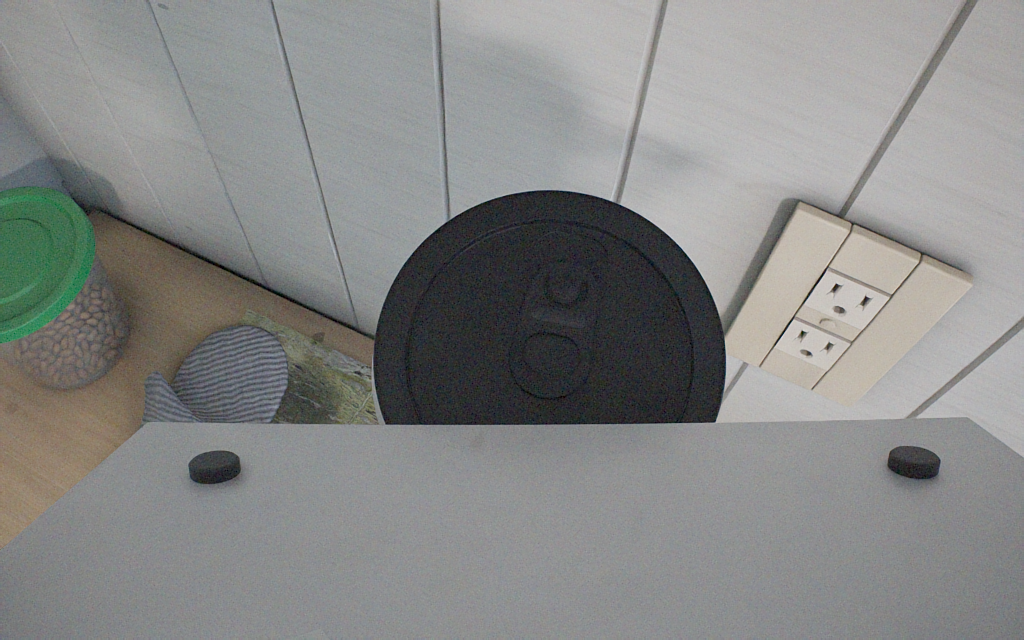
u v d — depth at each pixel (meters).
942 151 0.237
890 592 0.065
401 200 0.415
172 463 0.094
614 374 0.135
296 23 0.332
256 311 0.593
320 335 0.585
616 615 0.064
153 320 0.587
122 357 0.572
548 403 0.134
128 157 0.529
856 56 0.225
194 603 0.065
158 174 0.529
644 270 0.138
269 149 0.433
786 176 0.280
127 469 0.092
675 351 0.135
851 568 0.069
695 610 0.064
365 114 0.366
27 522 0.511
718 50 0.248
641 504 0.083
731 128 0.273
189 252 0.627
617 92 0.285
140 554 0.073
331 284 0.547
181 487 0.087
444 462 0.094
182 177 0.515
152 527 0.078
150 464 0.093
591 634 0.062
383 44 0.319
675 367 0.135
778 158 0.274
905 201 0.262
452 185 0.383
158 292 0.599
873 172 0.258
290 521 0.080
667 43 0.256
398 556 0.074
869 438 0.098
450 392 0.135
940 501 0.081
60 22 0.418
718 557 0.072
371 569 0.071
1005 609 0.061
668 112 0.281
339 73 0.348
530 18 0.273
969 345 0.304
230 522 0.080
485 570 0.071
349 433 0.103
